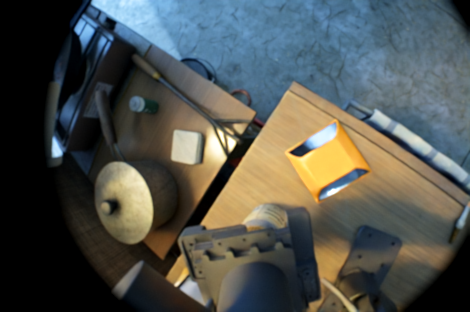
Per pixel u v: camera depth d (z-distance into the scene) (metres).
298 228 0.173
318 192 0.303
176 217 0.444
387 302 0.203
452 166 0.339
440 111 1.027
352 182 0.304
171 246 0.446
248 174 0.346
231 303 0.114
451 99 1.014
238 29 1.310
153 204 0.360
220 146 0.425
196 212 0.819
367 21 1.131
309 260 0.175
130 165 0.375
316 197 0.310
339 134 0.300
